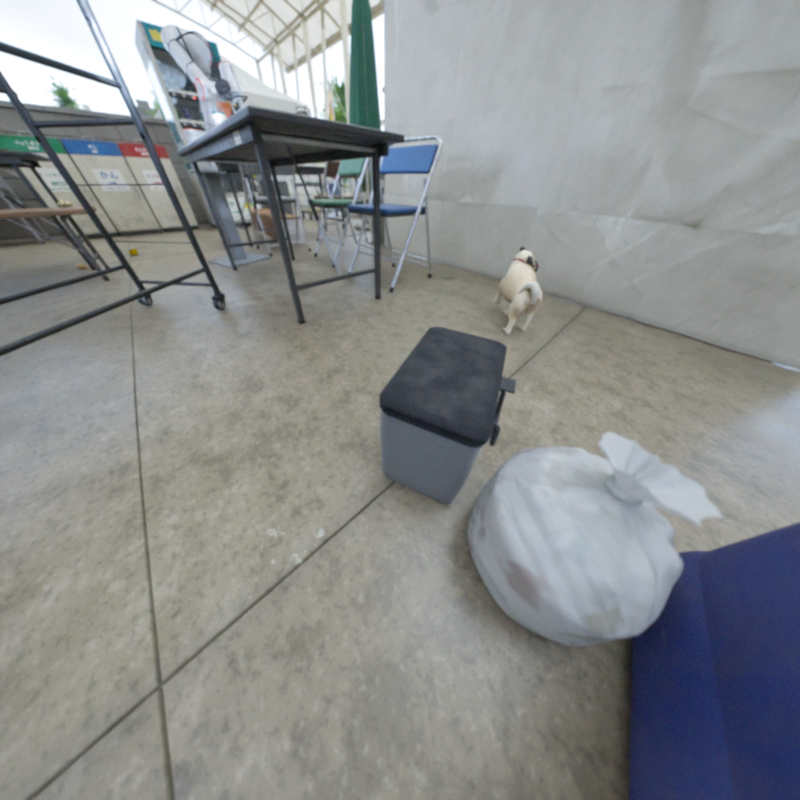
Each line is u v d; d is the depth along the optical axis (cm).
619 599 22.1
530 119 122.3
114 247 108.0
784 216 82.8
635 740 25.8
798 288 86.8
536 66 112.0
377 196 104.5
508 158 137.4
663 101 90.7
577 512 25.3
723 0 71.8
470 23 121.9
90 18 62.6
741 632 22.9
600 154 109.1
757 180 82.5
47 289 88.6
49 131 255.1
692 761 20.8
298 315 109.0
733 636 23.3
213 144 91.4
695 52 79.6
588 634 23.9
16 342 57.1
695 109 85.2
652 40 85.7
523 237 151.5
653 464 23.3
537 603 26.4
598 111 104.0
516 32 112.6
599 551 22.9
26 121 79.1
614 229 117.9
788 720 17.6
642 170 102.5
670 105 89.7
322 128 70.0
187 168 315.0
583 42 98.9
